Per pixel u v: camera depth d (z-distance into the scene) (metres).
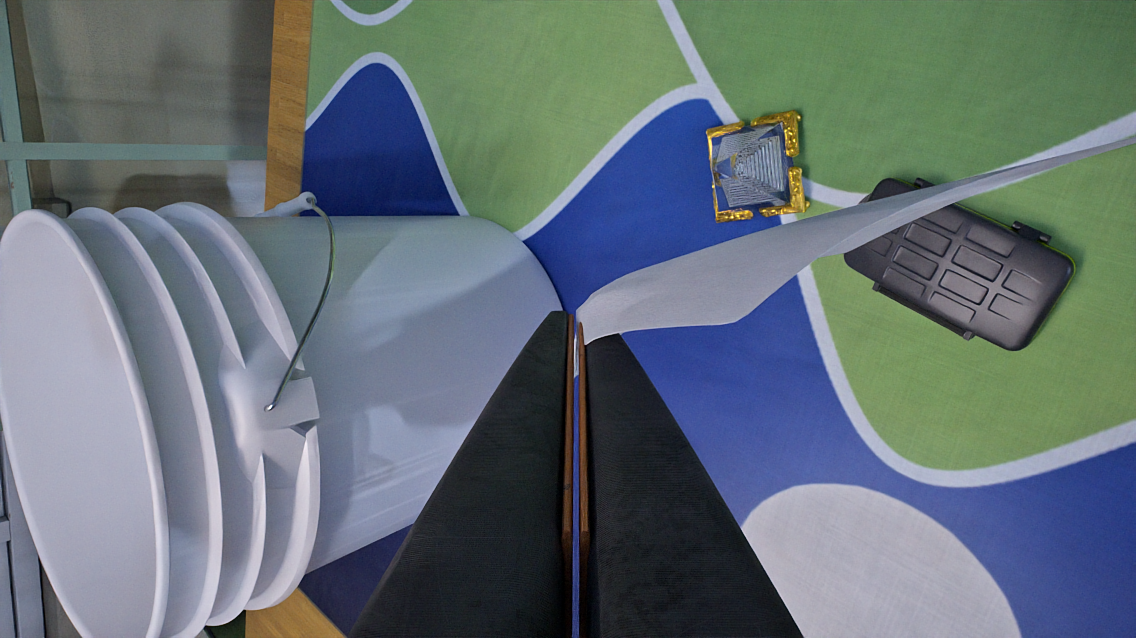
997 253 0.445
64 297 0.614
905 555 0.530
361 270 0.568
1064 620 0.471
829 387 0.548
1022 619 0.486
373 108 0.840
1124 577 0.447
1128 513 0.441
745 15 0.548
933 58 0.473
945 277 0.465
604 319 0.152
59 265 0.588
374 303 0.557
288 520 0.499
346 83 0.865
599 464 0.111
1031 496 0.473
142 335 0.436
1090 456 0.449
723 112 0.571
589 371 0.140
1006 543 0.486
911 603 0.532
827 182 0.528
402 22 0.789
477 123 0.739
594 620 0.086
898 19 0.483
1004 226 0.447
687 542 0.093
